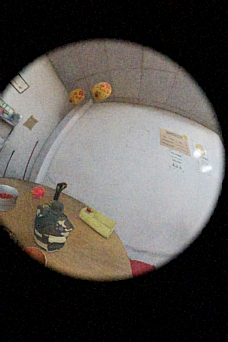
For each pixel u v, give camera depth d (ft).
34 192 0.999
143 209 1.694
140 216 1.625
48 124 4.165
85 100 4.696
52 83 2.744
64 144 3.618
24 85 1.387
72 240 0.589
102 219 1.374
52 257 0.236
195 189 1.268
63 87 3.658
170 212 1.359
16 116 1.869
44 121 3.762
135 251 1.087
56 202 0.566
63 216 0.548
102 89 2.484
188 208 1.141
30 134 3.132
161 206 1.552
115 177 2.327
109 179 2.348
